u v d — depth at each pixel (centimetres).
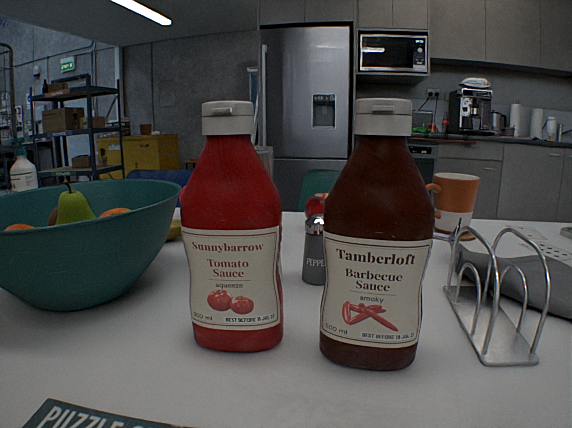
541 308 31.3
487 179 245.9
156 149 458.7
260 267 26.1
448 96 284.4
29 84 572.6
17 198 40.7
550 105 271.1
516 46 233.5
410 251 22.4
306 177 101.0
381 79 271.8
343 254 23.7
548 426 17.9
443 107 290.6
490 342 27.4
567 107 267.9
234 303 26.4
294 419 20.9
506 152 238.1
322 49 233.7
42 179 621.0
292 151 256.4
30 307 32.9
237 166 24.3
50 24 351.2
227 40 494.9
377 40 241.3
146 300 36.5
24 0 268.8
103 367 24.9
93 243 27.8
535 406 19.8
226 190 24.5
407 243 22.2
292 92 245.2
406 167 21.9
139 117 550.6
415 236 22.2
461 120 251.4
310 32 231.7
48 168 611.3
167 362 26.3
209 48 502.4
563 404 19.5
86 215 30.3
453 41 242.6
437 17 239.9
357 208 22.6
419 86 290.3
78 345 27.4
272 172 49.3
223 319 26.8
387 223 22.2
